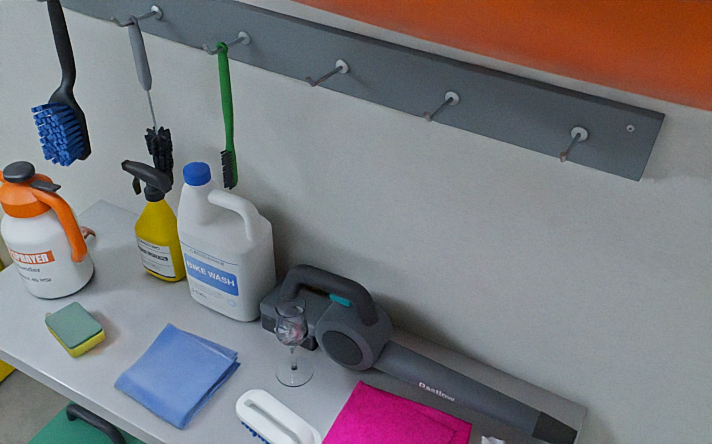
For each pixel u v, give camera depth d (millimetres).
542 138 857
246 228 1140
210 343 1201
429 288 1159
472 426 1105
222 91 1004
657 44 409
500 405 1072
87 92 1313
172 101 1203
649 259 909
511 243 1010
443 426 1094
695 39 392
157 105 1231
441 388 1103
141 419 1103
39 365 1179
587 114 808
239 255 1139
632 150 807
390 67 906
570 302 1021
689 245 867
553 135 847
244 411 1076
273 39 978
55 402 2157
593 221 916
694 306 918
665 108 779
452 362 1200
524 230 983
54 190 1131
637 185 853
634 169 820
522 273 1034
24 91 1420
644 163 810
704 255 865
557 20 430
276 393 1144
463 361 1202
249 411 1076
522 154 909
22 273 1257
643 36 408
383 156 1033
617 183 865
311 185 1153
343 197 1131
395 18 515
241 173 1227
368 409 1115
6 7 1280
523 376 1173
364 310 1095
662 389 1034
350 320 1111
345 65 937
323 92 1017
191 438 1079
